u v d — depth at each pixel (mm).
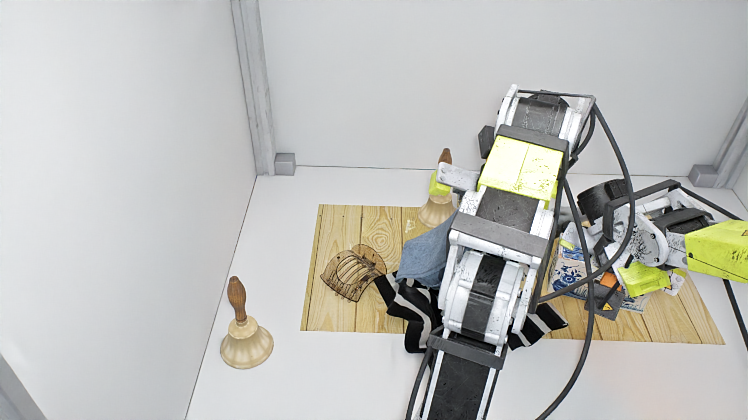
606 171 1245
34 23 435
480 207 510
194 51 800
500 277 508
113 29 560
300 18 1036
